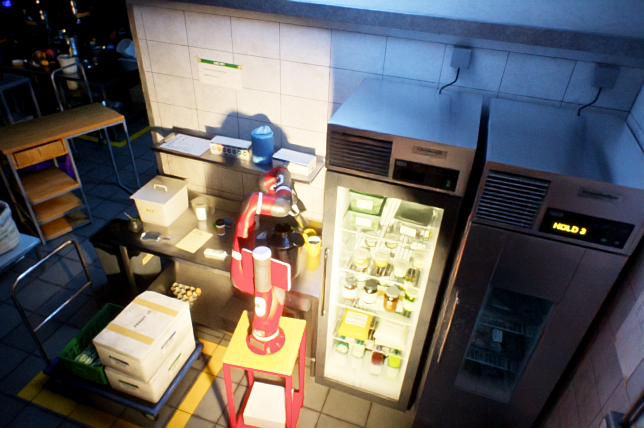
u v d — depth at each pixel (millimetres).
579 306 1846
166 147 2829
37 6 7302
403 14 2129
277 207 2139
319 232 3075
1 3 7269
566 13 1953
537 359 2075
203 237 2989
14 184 4109
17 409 2832
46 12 7320
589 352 1911
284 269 2021
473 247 1863
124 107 6331
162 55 2756
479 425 2469
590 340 1929
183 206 3192
